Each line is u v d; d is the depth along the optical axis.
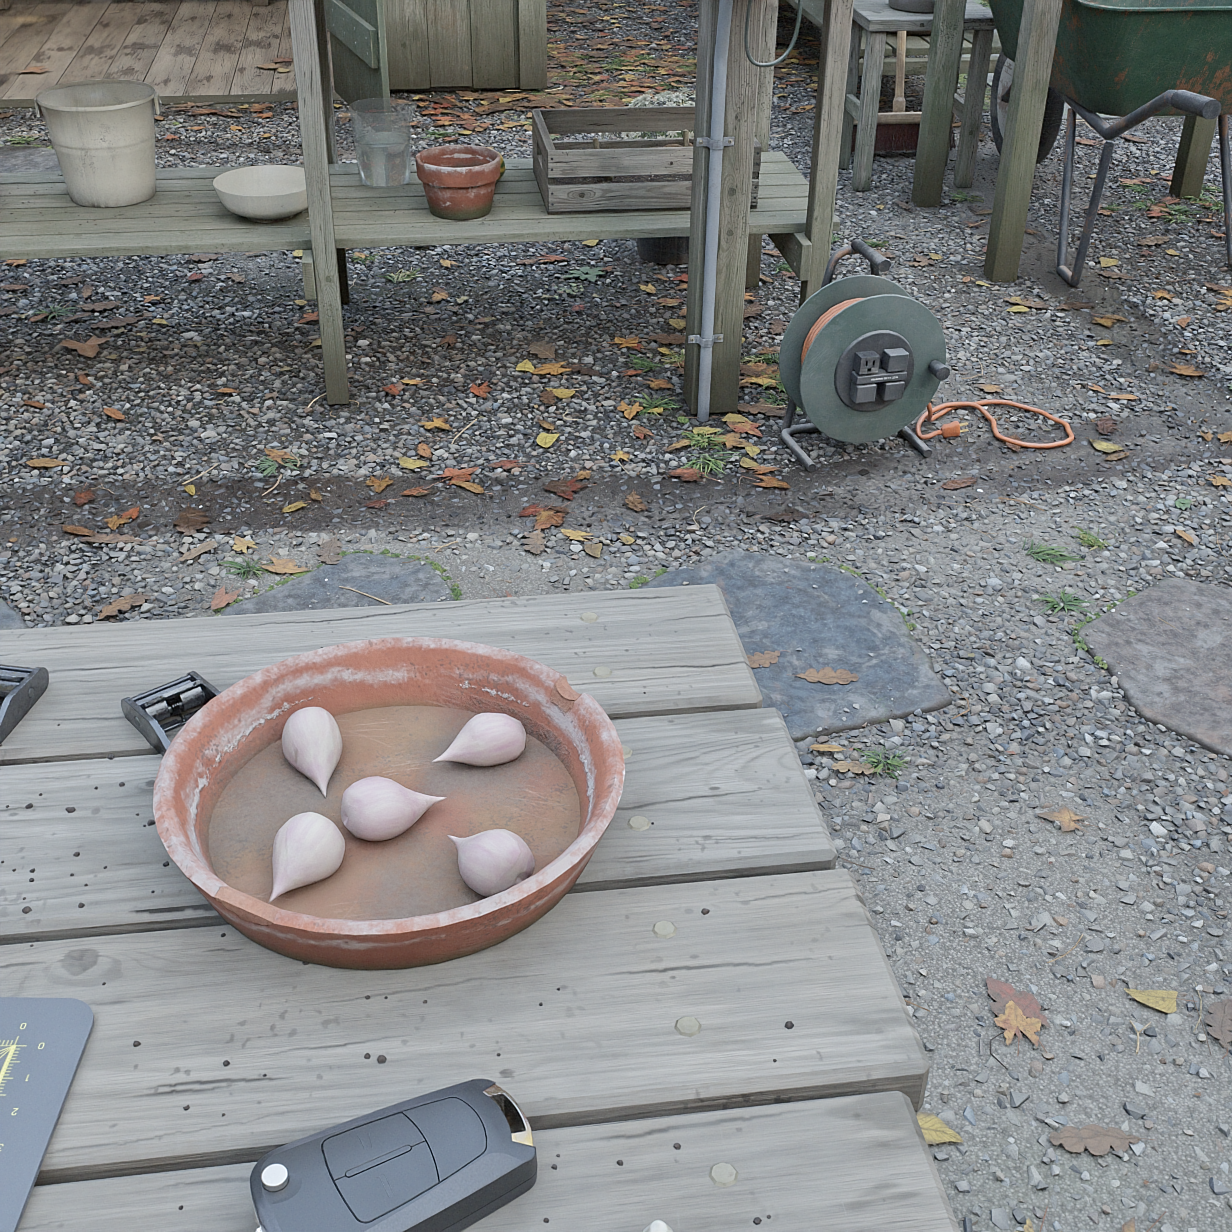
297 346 3.047
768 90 3.117
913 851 1.789
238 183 2.809
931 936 1.668
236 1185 0.433
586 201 2.796
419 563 2.320
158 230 2.708
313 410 2.791
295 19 2.433
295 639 0.670
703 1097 0.465
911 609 2.242
